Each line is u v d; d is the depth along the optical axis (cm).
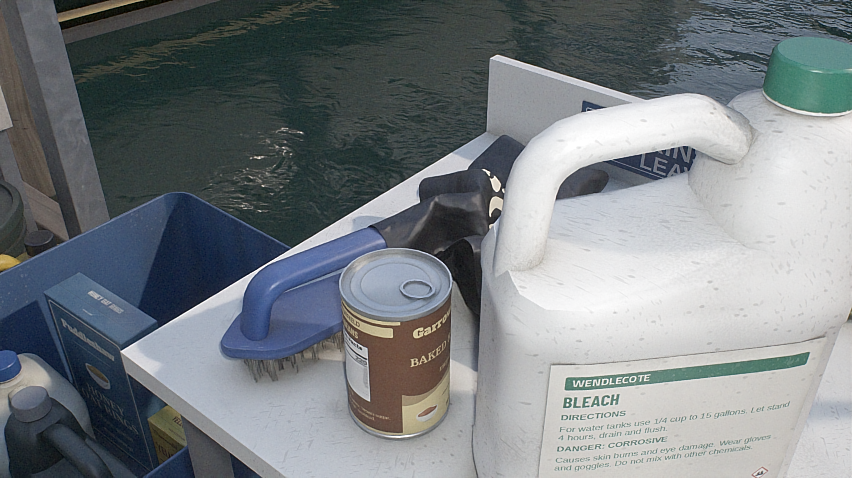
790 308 41.3
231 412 60.4
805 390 45.4
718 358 42.6
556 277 41.6
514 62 90.5
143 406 121.4
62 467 105.8
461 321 68.8
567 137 38.9
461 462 56.7
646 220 44.2
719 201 42.3
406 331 52.7
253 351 60.9
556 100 88.1
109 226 137.5
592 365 41.6
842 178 39.0
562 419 43.7
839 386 62.6
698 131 39.1
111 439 135.0
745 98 42.0
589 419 43.9
